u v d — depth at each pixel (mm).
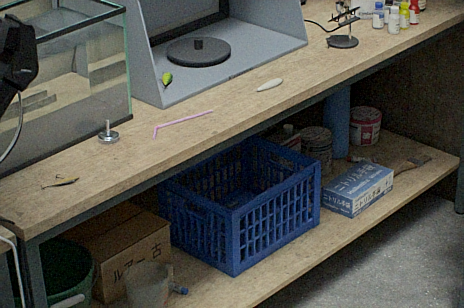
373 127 3464
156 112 2403
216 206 2760
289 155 3031
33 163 2189
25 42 1861
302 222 3055
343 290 3097
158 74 2569
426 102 3458
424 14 2950
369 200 3136
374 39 2779
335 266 3213
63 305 2346
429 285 3103
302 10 2989
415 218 3450
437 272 3163
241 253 2916
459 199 3436
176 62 2623
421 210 3495
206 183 3329
